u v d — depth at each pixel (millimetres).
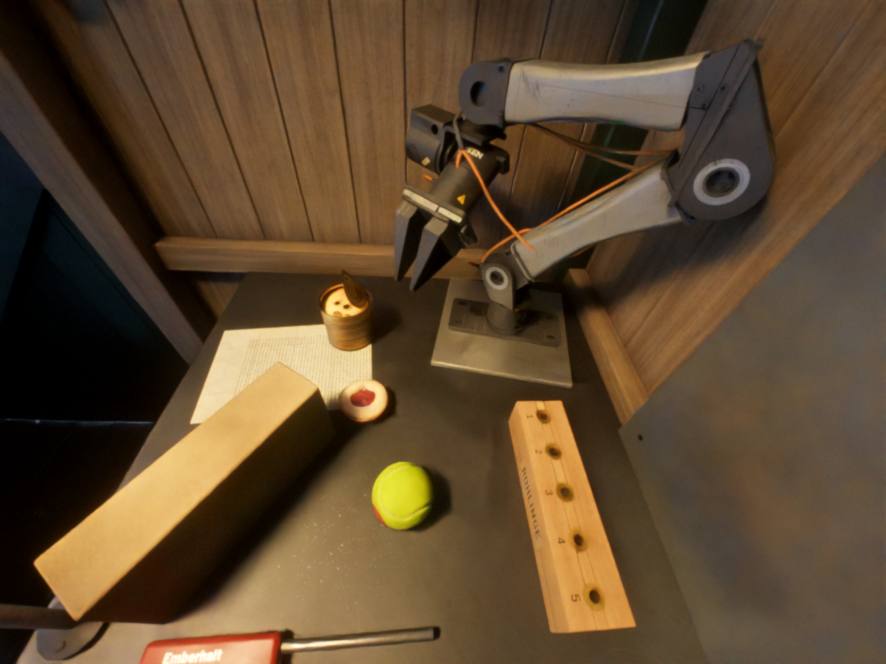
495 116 369
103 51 456
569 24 448
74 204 549
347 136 547
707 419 324
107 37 446
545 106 332
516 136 550
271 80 488
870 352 205
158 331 879
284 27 444
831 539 221
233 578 333
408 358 536
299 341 544
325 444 426
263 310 587
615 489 416
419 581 341
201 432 315
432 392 496
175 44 454
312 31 448
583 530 333
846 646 210
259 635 291
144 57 463
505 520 385
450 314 581
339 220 654
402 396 488
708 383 324
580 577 306
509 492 406
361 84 493
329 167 580
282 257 672
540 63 336
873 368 203
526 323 561
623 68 284
